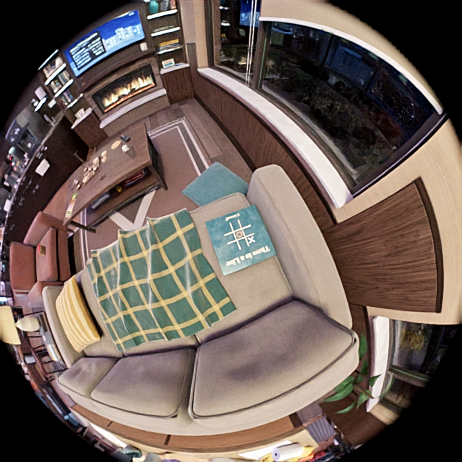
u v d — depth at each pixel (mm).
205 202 1026
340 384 232
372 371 299
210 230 613
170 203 1151
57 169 973
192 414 164
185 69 1082
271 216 553
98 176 768
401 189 199
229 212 679
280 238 550
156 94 1237
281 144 687
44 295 365
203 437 138
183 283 590
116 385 217
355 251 489
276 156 793
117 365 358
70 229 1031
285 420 163
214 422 137
